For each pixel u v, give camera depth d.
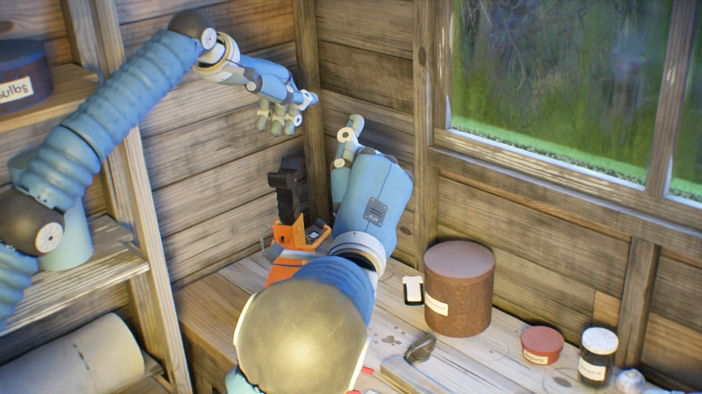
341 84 1.887
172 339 1.502
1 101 1.135
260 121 1.452
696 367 1.387
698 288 1.321
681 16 1.144
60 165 0.978
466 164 1.587
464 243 1.632
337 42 1.841
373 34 1.728
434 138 1.664
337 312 0.542
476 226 1.704
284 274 1.585
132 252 1.433
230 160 1.869
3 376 1.412
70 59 1.473
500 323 1.624
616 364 1.472
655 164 1.272
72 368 1.472
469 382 1.449
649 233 1.306
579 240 1.487
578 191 1.416
